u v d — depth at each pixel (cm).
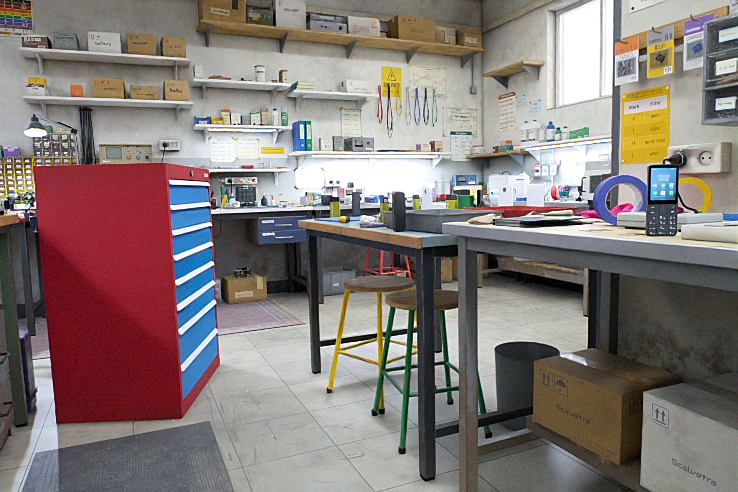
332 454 181.7
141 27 415.7
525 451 180.3
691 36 141.1
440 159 521.7
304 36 454.1
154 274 206.8
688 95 147.4
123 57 394.2
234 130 431.7
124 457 181.7
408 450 183.2
